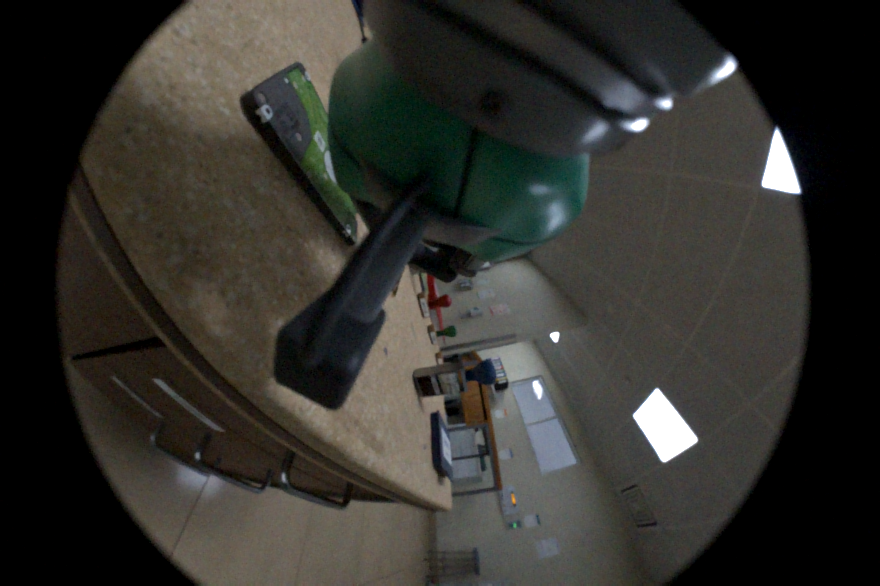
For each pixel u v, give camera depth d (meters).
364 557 0.831
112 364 0.105
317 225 0.102
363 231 0.173
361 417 0.106
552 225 0.055
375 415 0.124
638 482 1.444
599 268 2.113
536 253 3.791
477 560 1.493
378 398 0.135
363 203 0.086
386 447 0.125
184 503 0.271
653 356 1.440
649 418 1.443
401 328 0.240
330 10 0.127
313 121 0.093
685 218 0.985
